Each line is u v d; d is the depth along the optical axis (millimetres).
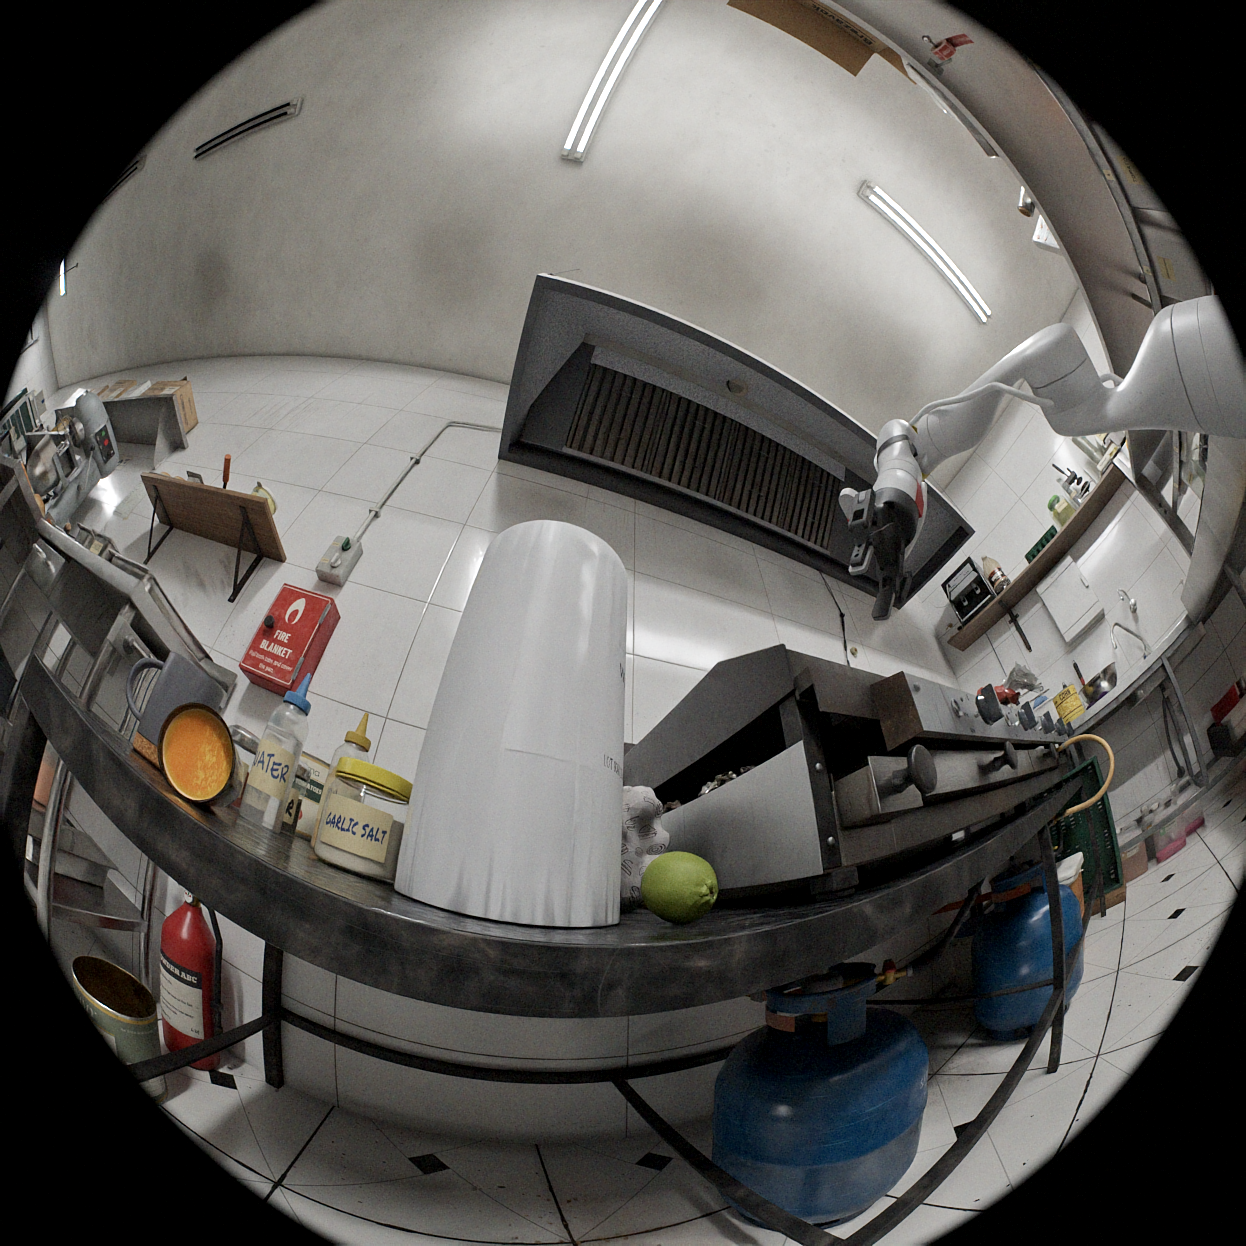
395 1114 216
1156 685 452
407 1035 370
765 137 833
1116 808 621
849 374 1843
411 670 865
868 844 308
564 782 261
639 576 1383
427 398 1642
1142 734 577
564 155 955
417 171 890
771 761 399
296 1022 250
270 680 603
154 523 606
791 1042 300
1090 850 557
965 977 588
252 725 584
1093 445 887
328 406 1343
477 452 1491
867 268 1305
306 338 1482
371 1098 220
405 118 581
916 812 356
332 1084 197
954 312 1318
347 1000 360
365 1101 207
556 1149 265
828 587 1918
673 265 1483
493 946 128
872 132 615
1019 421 1571
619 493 1658
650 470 1755
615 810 299
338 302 1376
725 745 635
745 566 1694
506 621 333
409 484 1236
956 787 337
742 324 1714
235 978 231
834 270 1369
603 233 1348
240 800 294
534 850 224
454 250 1327
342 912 107
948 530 1845
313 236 967
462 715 279
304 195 712
